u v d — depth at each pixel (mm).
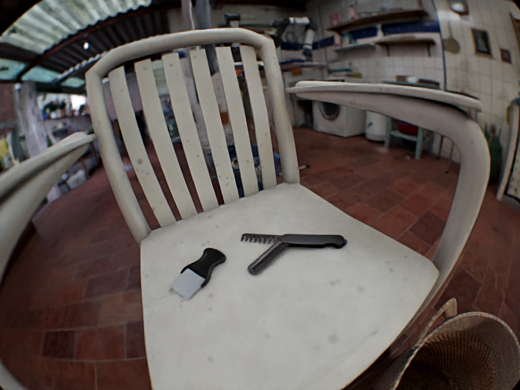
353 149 1976
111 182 320
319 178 1442
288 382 128
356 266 251
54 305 528
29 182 87
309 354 153
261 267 290
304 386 121
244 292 249
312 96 373
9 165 2933
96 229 1190
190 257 321
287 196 458
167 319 213
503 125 665
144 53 300
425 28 1019
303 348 161
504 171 617
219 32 343
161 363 151
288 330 186
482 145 111
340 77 2040
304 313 203
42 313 449
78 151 209
